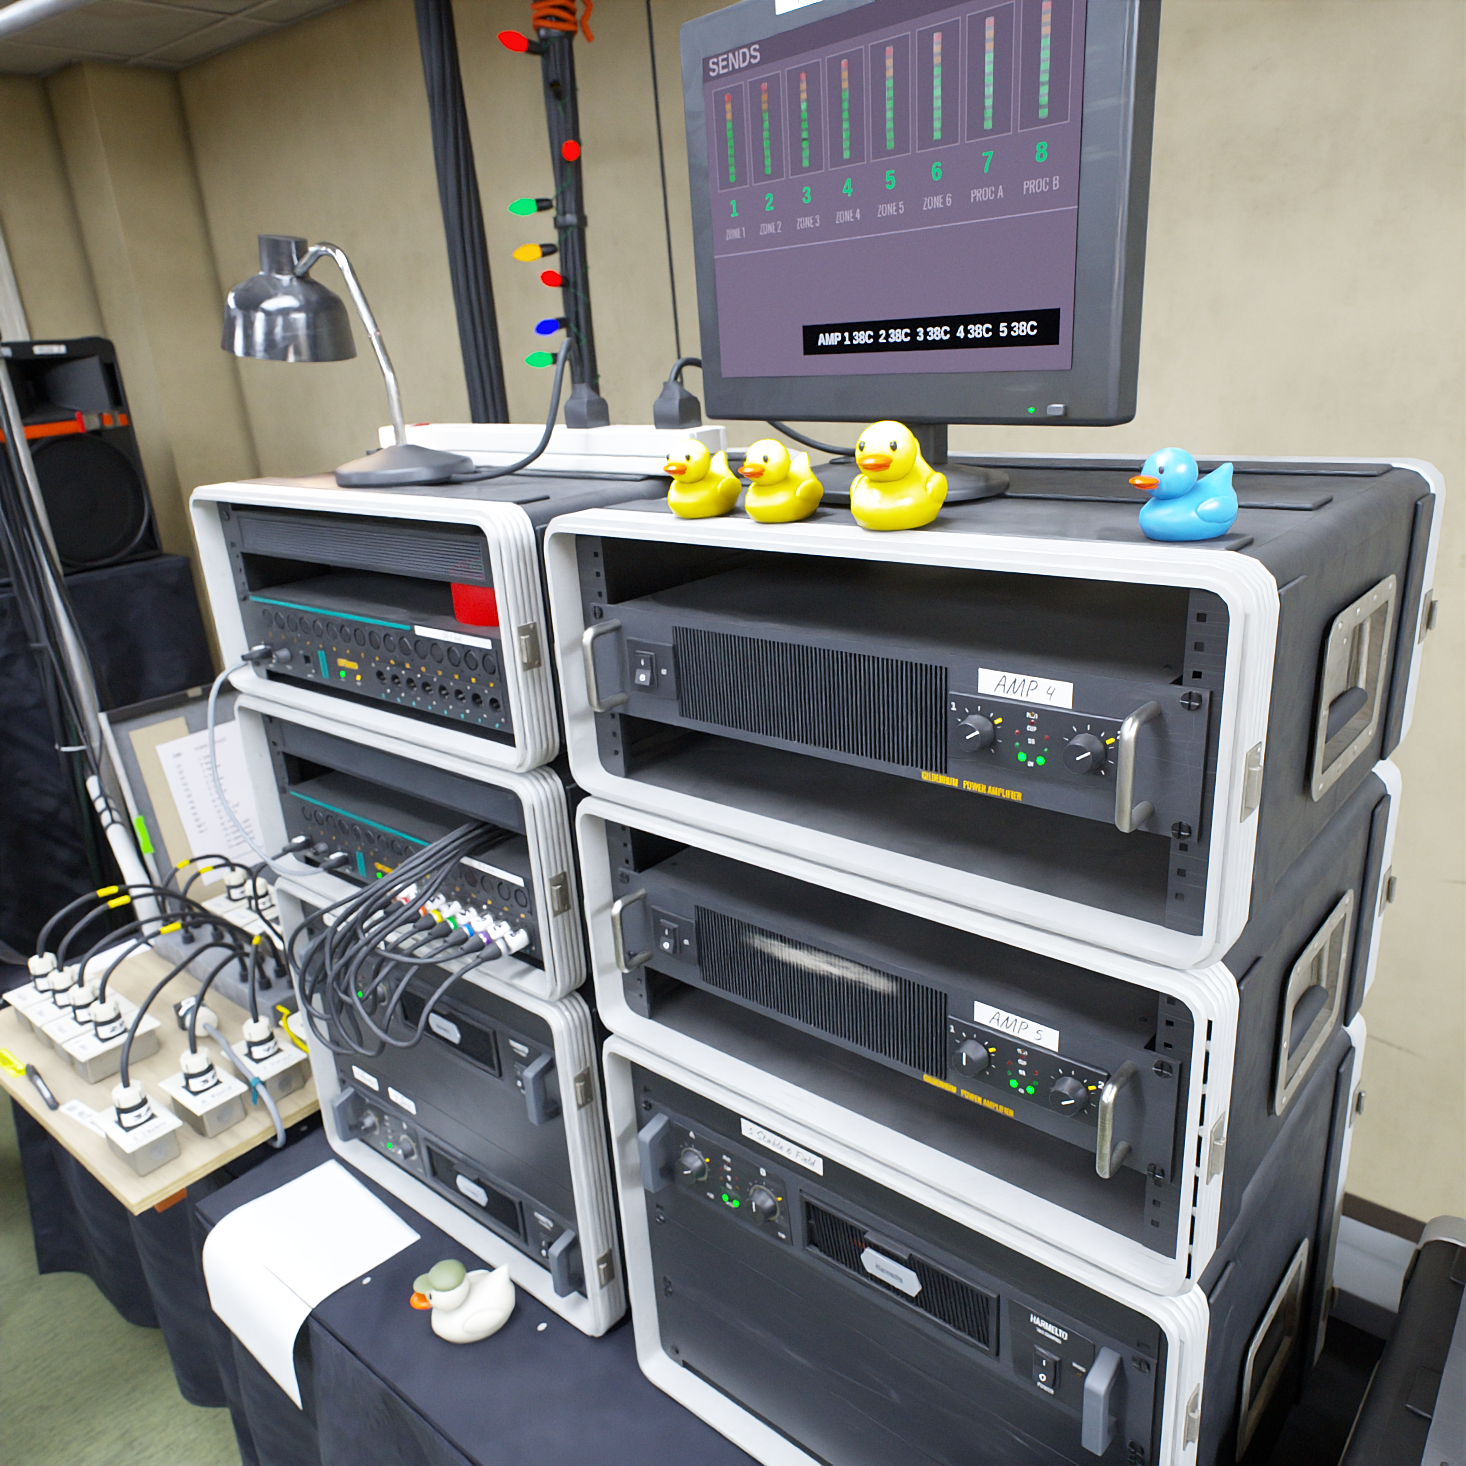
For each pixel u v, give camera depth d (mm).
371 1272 1347
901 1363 948
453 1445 1144
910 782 914
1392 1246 1238
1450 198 1743
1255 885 652
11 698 3216
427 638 1082
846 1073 949
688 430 1050
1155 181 1997
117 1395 2181
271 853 1404
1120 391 723
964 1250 861
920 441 881
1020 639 736
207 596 4209
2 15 1916
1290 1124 891
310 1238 1401
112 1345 2292
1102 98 676
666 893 963
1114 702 651
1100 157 686
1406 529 802
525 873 1102
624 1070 1074
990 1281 850
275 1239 1400
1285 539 643
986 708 702
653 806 904
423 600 1185
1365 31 1751
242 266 3920
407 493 1070
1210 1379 784
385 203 3339
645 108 2646
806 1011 895
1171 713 632
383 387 3611
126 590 3386
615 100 2694
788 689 810
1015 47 706
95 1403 2168
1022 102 712
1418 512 809
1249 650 577
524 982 1115
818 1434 1055
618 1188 1105
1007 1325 852
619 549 955
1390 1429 839
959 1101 906
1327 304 1885
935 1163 842
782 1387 1070
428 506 989
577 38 2713
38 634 2501
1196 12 1884
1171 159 1971
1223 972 669
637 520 833
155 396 3989
